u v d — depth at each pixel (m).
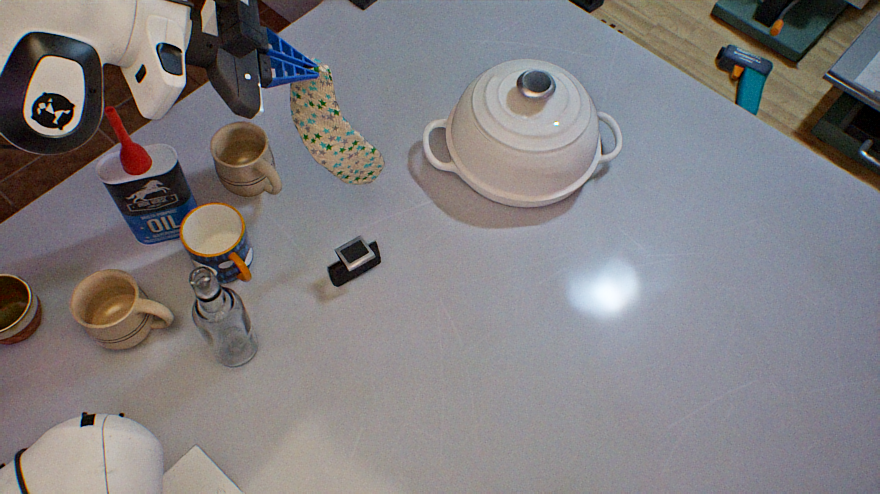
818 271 1.143
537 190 1.115
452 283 1.102
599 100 1.293
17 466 0.568
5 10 0.608
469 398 1.015
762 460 0.993
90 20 0.644
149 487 0.590
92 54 0.650
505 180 1.106
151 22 0.666
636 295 1.107
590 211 1.177
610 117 1.217
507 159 1.083
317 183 1.178
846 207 1.205
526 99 1.099
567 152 1.086
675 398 1.030
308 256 1.112
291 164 1.194
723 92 1.453
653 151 1.243
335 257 1.114
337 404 1.002
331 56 1.314
